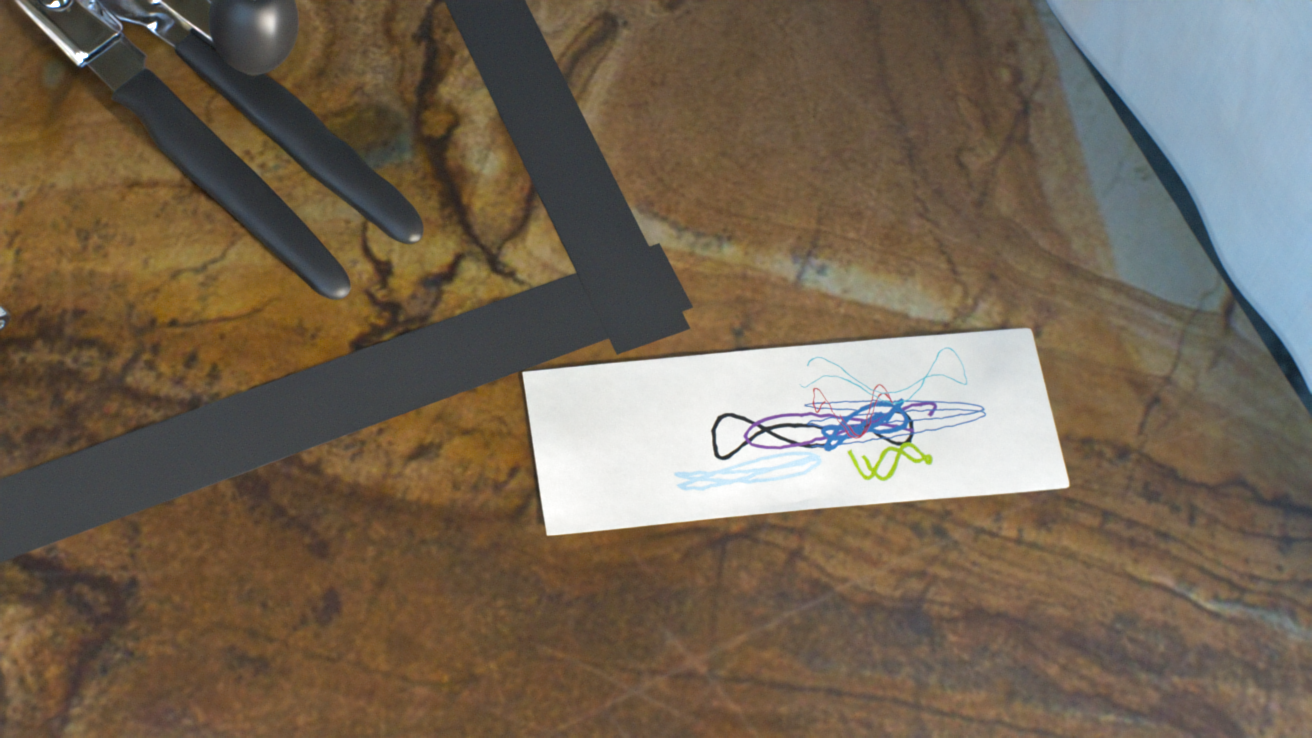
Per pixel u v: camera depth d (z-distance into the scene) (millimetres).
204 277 1052
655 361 1045
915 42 1135
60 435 1012
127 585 982
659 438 1028
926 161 1103
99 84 1096
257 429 1019
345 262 1060
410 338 1044
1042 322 1067
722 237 1078
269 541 995
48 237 1057
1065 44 1139
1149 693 987
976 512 1021
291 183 1078
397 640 978
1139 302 1075
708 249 1074
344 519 1002
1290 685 992
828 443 1031
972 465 1030
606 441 1025
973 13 1145
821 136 1107
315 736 957
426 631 980
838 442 1032
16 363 1027
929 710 977
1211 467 1038
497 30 1124
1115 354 1061
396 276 1058
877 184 1096
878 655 987
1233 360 1063
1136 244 1089
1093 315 1070
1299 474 1039
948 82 1125
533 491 1013
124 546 990
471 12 1127
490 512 1007
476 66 1114
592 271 1065
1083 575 1010
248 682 966
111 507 998
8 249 1053
